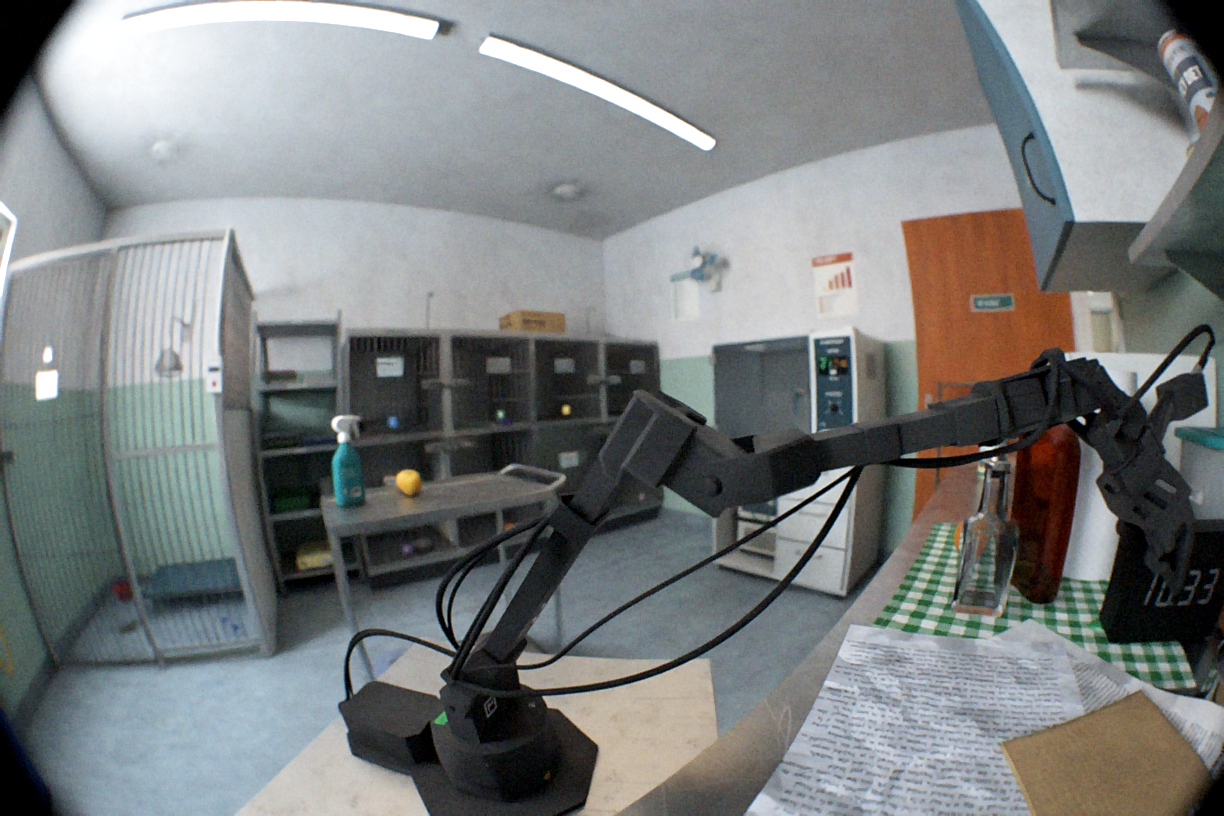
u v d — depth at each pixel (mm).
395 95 1515
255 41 769
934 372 1907
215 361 1201
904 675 233
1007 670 194
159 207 1464
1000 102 492
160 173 1198
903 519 2218
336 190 2306
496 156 2329
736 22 1209
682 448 237
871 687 232
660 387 3696
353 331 2068
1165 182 156
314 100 1333
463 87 1584
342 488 1118
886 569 423
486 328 3368
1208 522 93
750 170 2616
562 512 282
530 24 1217
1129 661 121
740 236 2938
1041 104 298
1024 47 270
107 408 856
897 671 240
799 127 1999
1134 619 138
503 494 1319
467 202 2951
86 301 1120
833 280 2449
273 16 662
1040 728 127
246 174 1699
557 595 1322
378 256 2724
